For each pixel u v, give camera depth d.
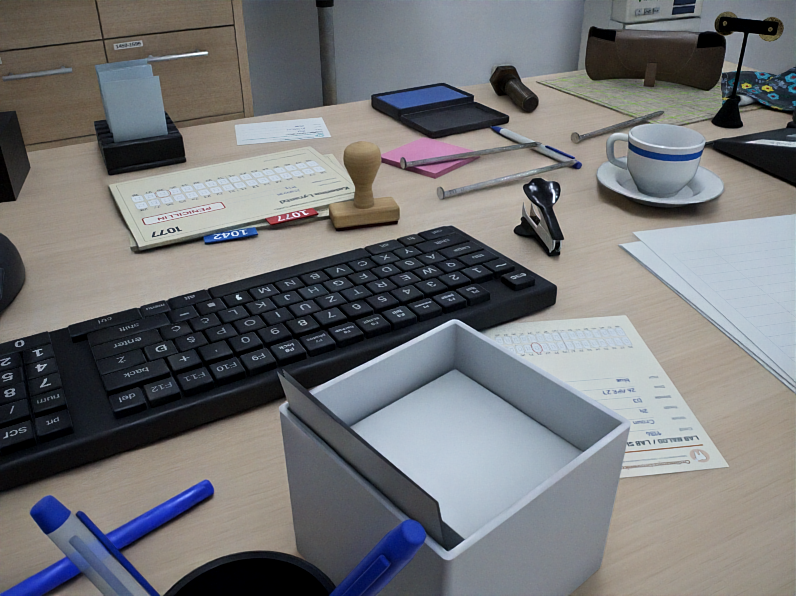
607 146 0.680
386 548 0.181
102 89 0.748
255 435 0.405
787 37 3.296
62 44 1.686
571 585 0.310
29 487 0.372
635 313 0.508
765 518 0.349
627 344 0.475
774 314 0.499
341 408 0.316
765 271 0.551
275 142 0.817
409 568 0.251
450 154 0.761
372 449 0.244
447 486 0.291
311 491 0.296
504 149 0.760
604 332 0.488
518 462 0.301
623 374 0.448
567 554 0.293
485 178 0.720
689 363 0.457
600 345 0.475
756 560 0.328
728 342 0.476
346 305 0.482
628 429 0.283
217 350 0.439
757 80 0.984
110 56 1.739
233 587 0.236
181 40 1.792
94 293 0.539
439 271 0.521
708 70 0.955
